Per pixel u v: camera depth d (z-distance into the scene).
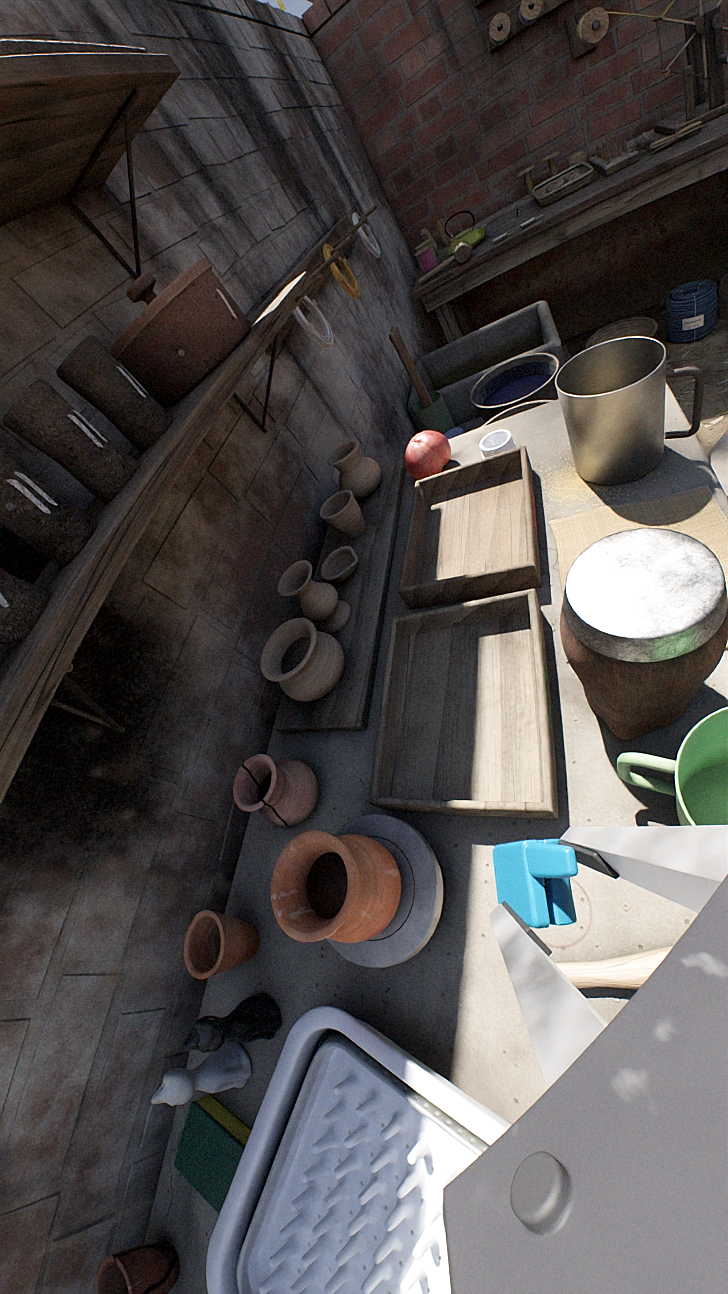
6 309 0.389
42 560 0.412
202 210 0.671
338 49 1.296
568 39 1.148
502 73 1.286
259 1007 0.403
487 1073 0.294
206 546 0.616
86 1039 0.370
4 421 0.293
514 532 0.574
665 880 0.087
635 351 0.453
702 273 1.729
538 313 1.363
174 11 0.626
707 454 1.337
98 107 0.330
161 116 0.594
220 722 0.600
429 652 0.552
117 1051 0.393
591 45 1.138
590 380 0.509
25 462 0.405
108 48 0.305
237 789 0.499
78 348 0.324
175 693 0.542
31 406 0.290
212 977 0.481
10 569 0.384
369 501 0.810
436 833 0.431
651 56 1.126
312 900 0.363
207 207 0.684
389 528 0.726
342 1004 0.386
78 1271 0.293
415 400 1.434
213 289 0.426
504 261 1.473
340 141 1.351
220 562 0.640
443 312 1.720
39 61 0.239
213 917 0.439
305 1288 0.235
